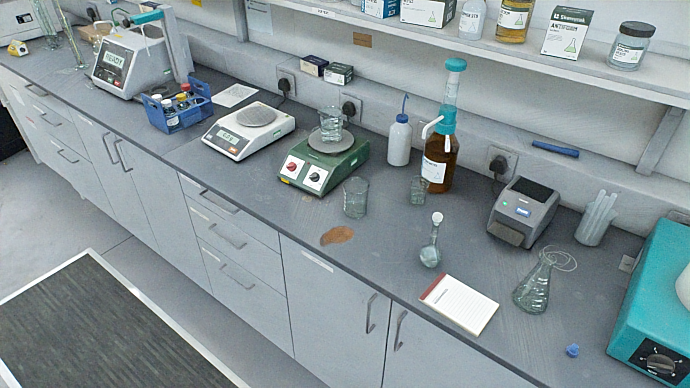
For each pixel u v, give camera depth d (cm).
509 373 96.3
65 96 179.3
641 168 115.6
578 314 97.4
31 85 206.8
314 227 119.1
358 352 136.6
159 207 183.3
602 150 122.8
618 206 115.8
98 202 240.9
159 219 191.1
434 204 126.6
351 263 109.1
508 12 103.4
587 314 97.4
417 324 108.8
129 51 171.9
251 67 182.2
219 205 145.6
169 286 216.1
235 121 151.3
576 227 119.2
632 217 115.0
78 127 196.6
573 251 112.3
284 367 183.1
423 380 120.7
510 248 113.1
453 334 95.1
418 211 124.2
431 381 118.3
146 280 219.0
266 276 151.0
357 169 140.0
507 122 136.3
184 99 156.7
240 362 184.8
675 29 100.6
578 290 102.6
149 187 178.6
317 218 122.0
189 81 166.9
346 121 163.6
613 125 117.7
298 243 117.3
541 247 113.3
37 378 178.9
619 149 119.8
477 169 137.8
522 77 126.4
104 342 191.8
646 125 112.8
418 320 107.7
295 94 172.5
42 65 203.7
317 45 169.3
